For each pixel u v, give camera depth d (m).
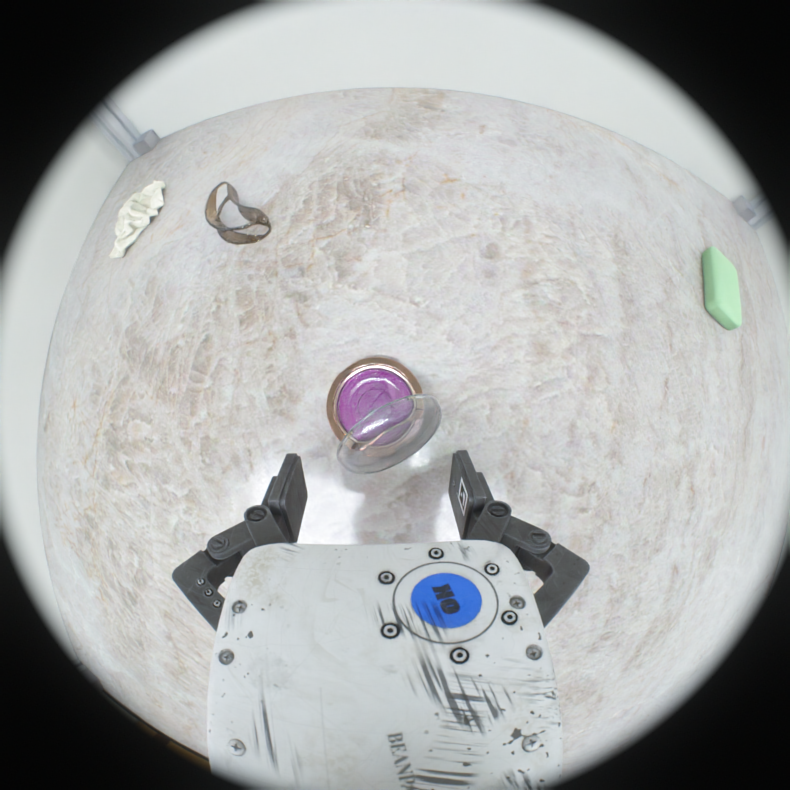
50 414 0.274
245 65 0.239
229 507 0.247
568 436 0.243
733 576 0.199
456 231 0.271
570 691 0.202
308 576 0.085
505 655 0.059
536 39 0.180
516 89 0.282
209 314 0.273
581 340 0.253
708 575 0.207
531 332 0.255
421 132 0.295
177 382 0.265
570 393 0.247
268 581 0.082
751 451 0.222
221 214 0.291
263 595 0.077
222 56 0.207
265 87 0.295
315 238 0.277
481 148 0.288
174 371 0.267
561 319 0.256
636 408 0.242
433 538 0.237
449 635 0.066
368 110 0.307
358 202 0.281
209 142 0.320
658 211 0.271
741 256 0.259
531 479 0.240
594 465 0.238
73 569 0.241
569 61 0.198
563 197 0.274
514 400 0.249
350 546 0.100
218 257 0.282
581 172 0.280
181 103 0.276
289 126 0.310
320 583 0.083
